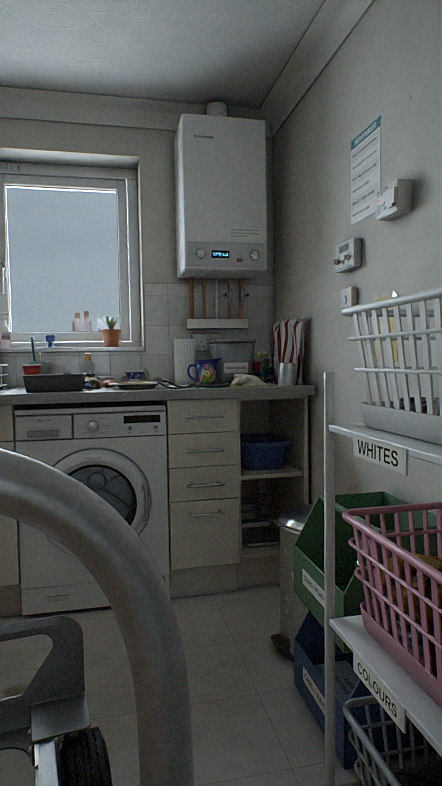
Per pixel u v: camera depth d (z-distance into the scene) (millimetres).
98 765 1030
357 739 1068
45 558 2114
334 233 2066
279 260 2723
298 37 2073
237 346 2523
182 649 304
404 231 1586
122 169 2788
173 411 2181
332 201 2076
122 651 1872
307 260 2348
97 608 2201
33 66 2247
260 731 1459
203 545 2241
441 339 773
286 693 1623
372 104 1751
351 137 1904
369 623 1052
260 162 2475
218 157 2432
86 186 2767
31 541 2099
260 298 2803
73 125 2565
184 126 2392
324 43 2044
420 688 890
